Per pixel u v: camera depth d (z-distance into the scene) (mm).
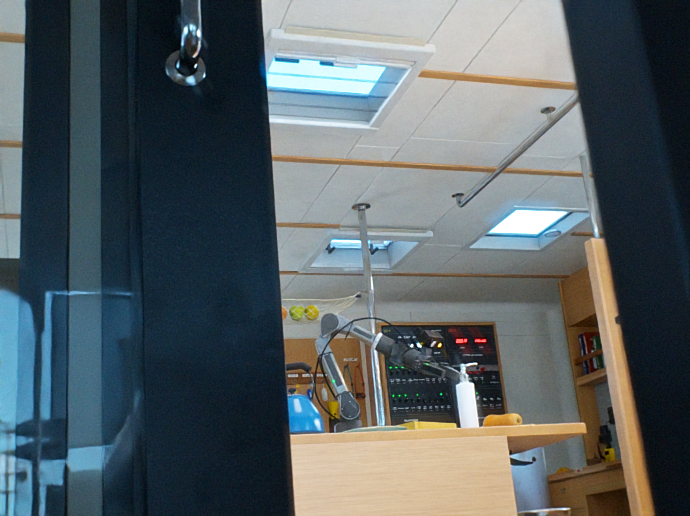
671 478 286
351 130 3537
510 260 5398
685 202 289
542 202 4540
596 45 328
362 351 5909
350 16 2865
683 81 305
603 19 325
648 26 308
